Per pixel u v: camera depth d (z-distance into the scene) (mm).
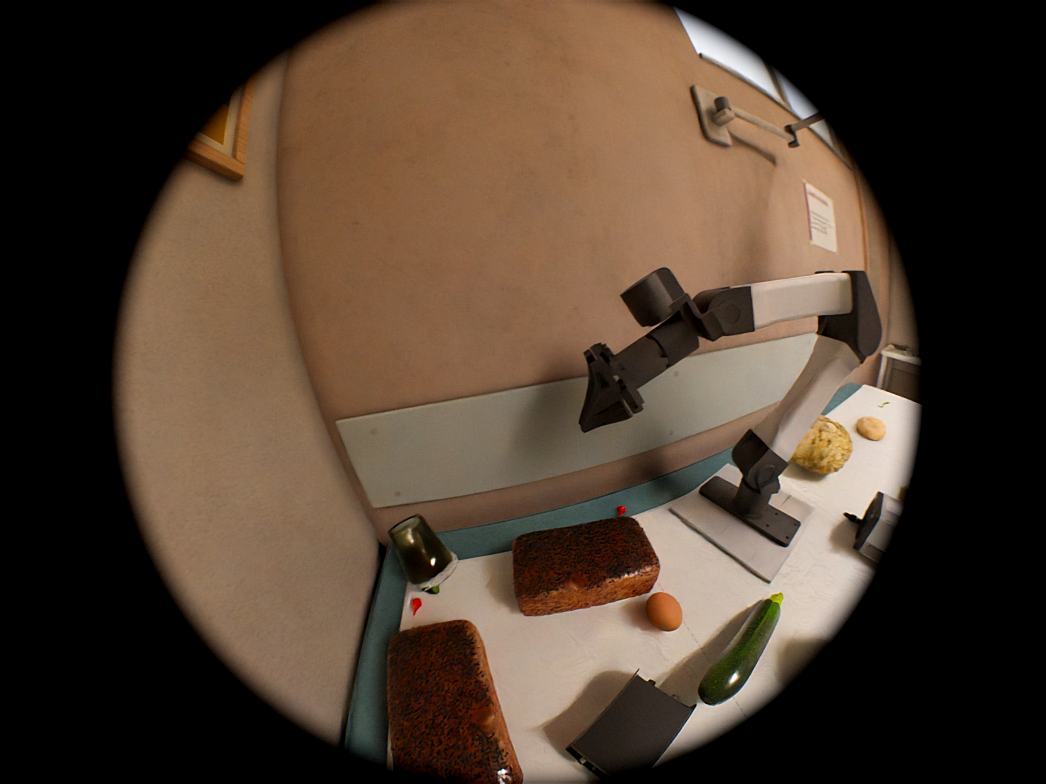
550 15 231
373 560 434
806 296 214
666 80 302
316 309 346
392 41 217
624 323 440
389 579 351
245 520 188
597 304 422
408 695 143
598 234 388
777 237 445
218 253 183
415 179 319
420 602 303
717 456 526
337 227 317
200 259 157
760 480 290
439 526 500
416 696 143
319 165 278
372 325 371
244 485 202
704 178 380
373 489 438
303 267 323
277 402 289
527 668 215
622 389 320
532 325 415
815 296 208
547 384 436
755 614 177
